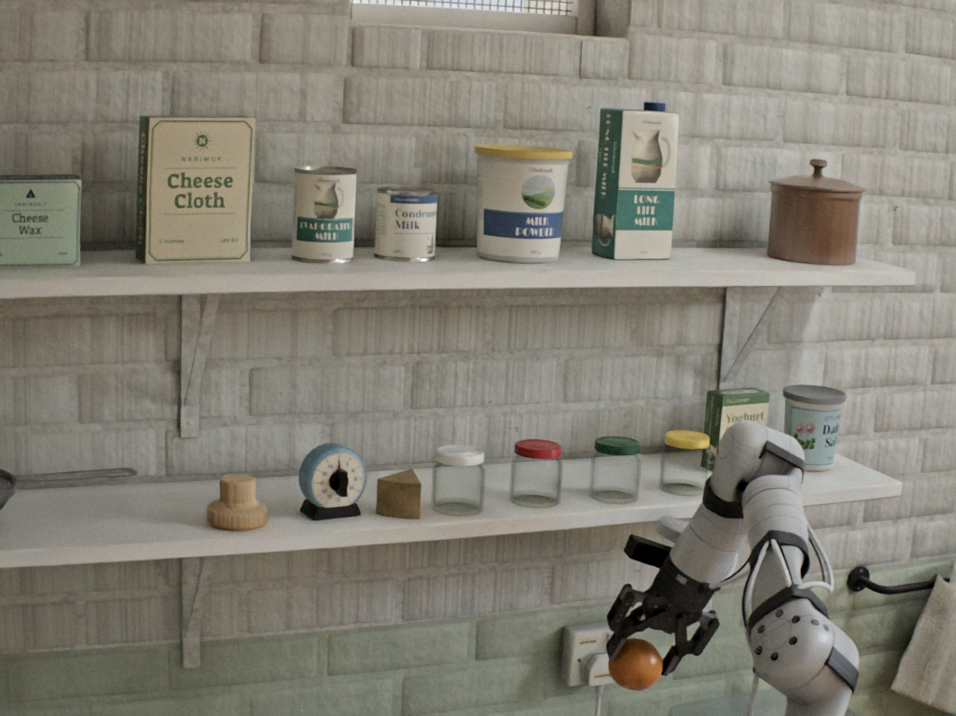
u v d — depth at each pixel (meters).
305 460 1.792
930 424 2.403
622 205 1.939
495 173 1.853
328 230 1.775
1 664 1.867
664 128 1.946
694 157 2.122
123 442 1.876
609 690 2.255
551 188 1.860
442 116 1.959
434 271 1.763
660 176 1.958
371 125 1.926
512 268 1.822
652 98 2.079
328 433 1.989
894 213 2.289
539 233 1.867
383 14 1.999
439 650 2.121
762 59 2.135
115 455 1.875
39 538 1.649
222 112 1.841
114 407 1.862
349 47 1.892
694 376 2.199
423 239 1.837
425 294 2.001
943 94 2.282
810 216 2.030
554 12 2.249
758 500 1.693
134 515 1.760
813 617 1.515
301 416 1.969
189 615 1.952
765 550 1.617
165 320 1.869
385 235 1.835
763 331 2.233
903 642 2.485
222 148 1.723
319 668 2.053
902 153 2.274
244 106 1.850
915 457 2.404
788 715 1.551
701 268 1.924
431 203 1.837
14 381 1.803
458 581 2.109
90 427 1.857
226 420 1.929
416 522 1.806
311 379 1.961
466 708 2.160
